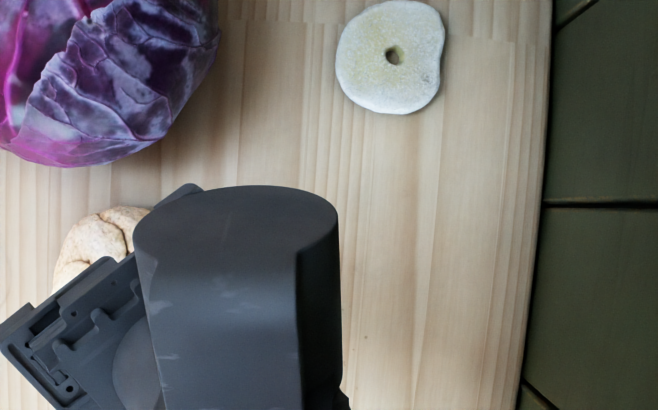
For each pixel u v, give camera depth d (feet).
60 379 1.017
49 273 1.610
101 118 1.151
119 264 0.930
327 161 1.483
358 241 1.521
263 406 0.601
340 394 0.712
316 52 1.422
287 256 0.575
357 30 1.364
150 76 1.123
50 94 1.101
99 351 0.958
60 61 1.065
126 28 1.057
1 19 1.040
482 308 1.529
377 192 1.489
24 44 1.051
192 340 0.566
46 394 1.019
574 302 1.260
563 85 1.323
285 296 0.548
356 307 1.560
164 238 0.629
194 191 0.981
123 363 0.946
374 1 1.378
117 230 1.433
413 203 1.487
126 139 1.217
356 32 1.365
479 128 1.428
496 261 1.499
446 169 1.459
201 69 1.209
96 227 1.440
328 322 0.651
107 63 1.077
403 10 1.344
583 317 1.209
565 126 1.318
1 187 1.568
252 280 0.555
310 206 0.657
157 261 0.593
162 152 1.513
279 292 0.549
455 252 1.504
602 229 1.128
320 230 0.611
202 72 1.236
